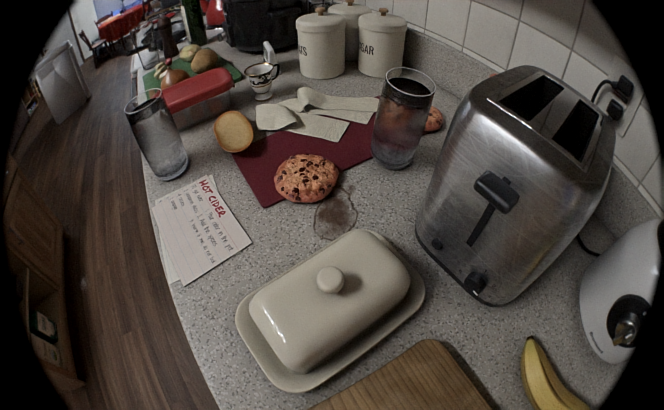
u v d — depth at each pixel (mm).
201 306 302
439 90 581
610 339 200
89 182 1742
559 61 333
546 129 190
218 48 779
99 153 1960
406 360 250
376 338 268
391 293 257
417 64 613
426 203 305
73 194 1671
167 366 1021
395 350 273
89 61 4207
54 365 700
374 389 234
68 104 2467
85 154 1977
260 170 425
